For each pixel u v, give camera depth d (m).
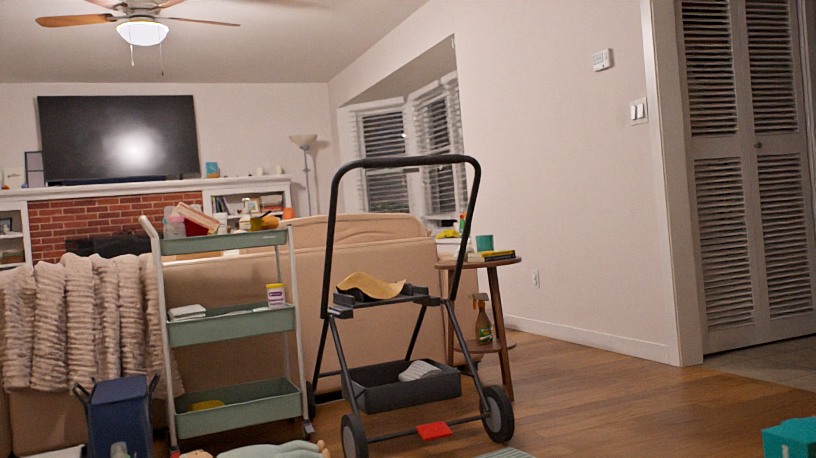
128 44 5.791
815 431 1.751
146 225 2.332
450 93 6.394
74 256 2.642
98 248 6.698
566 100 3.786
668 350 3.216
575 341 3.882
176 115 7.192
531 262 4.252
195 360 2.761
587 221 3.703
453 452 2.279
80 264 2.594
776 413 2.409
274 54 6.507
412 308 3.217
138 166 7.041
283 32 5.808
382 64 6.314
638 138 3.289
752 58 3.708
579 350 3.689
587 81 3.606
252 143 7.658
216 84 7.526
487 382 3.167
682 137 3.184
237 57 6.504
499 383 3.130
